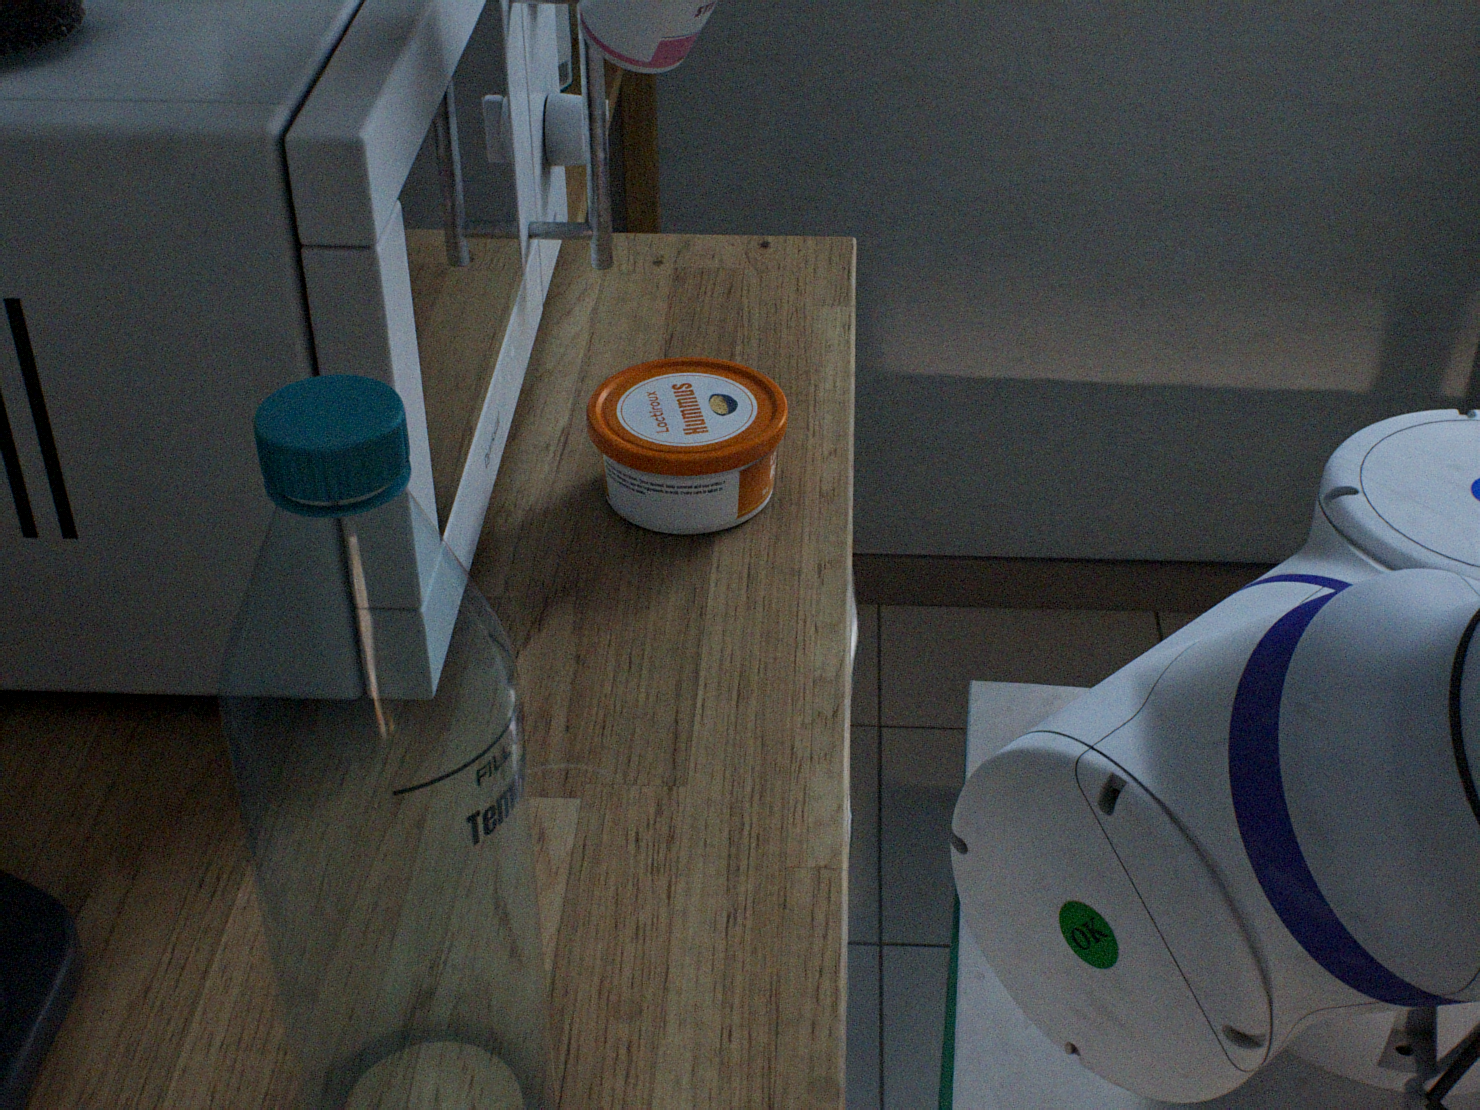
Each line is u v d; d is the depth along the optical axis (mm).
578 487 998
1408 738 669
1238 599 860
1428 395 2226
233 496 783
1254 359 2211
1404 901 673
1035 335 2208
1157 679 786
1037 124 2065
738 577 935
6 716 855
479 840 570
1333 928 691
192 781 820
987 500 2337
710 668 879
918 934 1974
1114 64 2024
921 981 1924
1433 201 2092
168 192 708
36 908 729
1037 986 825
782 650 889
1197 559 2371
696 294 1164
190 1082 693
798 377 1086
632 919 755
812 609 914
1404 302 2162
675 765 827
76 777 823
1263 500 2318
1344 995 723
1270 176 2085
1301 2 1978
